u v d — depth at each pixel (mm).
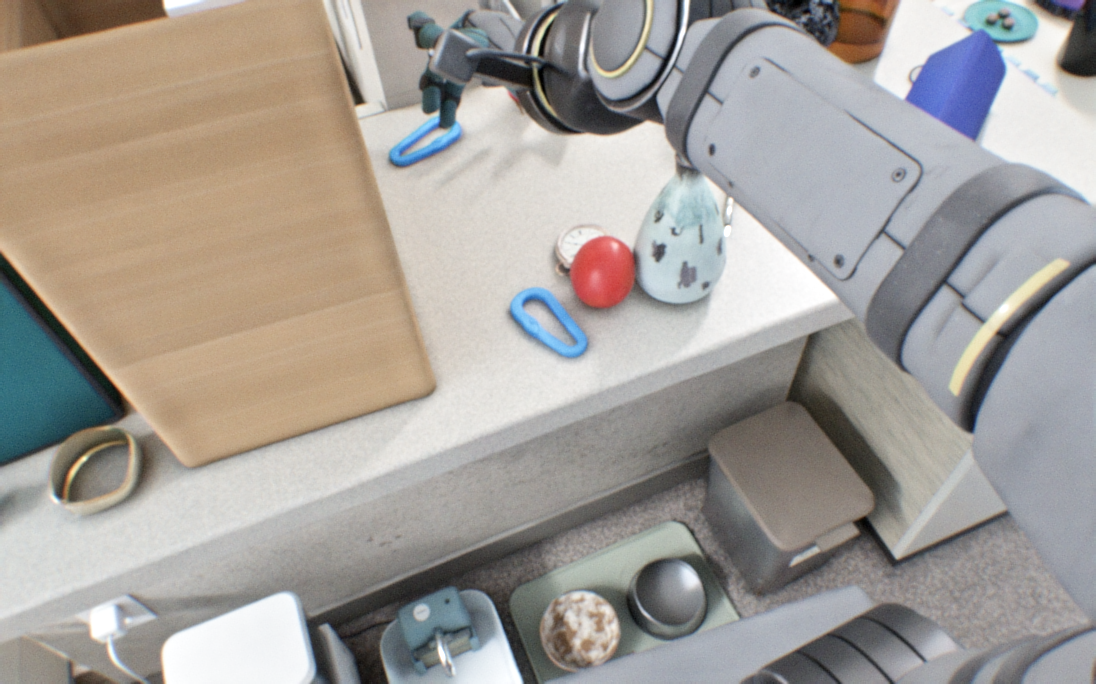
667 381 657
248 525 573
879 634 406
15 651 1235
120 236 424
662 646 602
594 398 631
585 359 641
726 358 666
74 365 566
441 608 1300
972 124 721
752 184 284
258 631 1104
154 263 444
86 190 397
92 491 589
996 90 760
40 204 395
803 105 269
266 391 557
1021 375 196
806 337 1346
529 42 407
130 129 381
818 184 260
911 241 230
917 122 247
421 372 599
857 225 247
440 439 603
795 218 267
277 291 490
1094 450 185
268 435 595
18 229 400
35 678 1262
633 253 661
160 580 581
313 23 371
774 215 277
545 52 397
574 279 648
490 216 739
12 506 584
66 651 1170
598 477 1441
